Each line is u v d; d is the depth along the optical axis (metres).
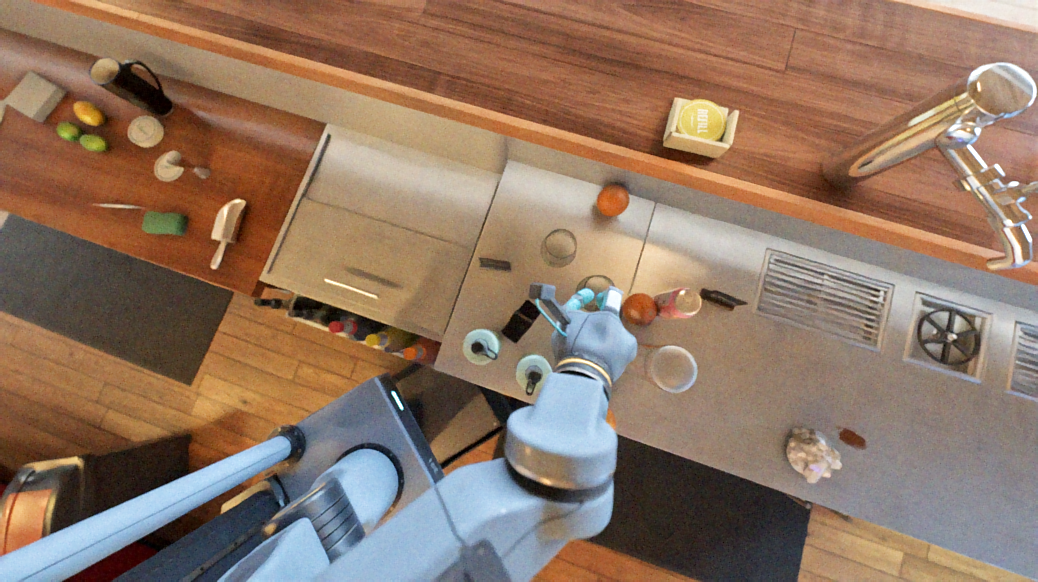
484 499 0.207
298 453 0.700
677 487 1.546
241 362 1.718
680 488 1.545
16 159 1.024
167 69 0.993
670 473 1.554
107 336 1.760
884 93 0.639
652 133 0.648
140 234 0.972
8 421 1.724
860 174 0.571
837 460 0.675
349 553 0.204
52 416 1.718
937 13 0.658
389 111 0.809
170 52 0.880
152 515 0.434
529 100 0.668
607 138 0.650
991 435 0.716
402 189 0.953
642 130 0.649
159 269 1.800
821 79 0.649
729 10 0.678
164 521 0.451
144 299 1.780
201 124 1.014
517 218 0.827
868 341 0.753
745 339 0.765
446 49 0.692
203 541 0.534
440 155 0.960
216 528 0.562
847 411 0.735
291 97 0.907
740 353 0.761
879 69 0.647
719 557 1.499
